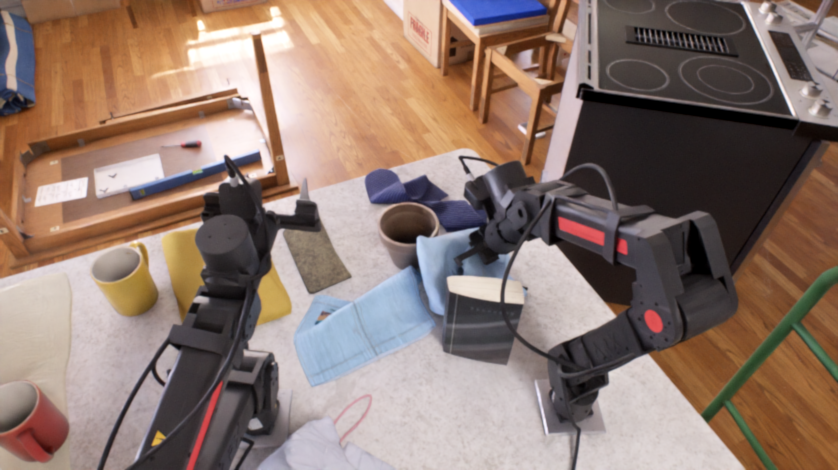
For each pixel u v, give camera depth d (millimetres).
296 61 3383
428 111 3032
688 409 874
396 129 2913
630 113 1526
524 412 867
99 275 946
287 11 3857
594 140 1613
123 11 3835
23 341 938
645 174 1657
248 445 814
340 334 940
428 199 1196
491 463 811
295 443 763
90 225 2273
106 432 832
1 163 2677
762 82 1560
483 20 2671
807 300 956
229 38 3575
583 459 817
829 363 938
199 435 578
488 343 884
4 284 1023
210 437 658
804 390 1901
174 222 2402
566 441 836
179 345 646
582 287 1042
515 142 2852
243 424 708
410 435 839
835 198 2599
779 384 1917
